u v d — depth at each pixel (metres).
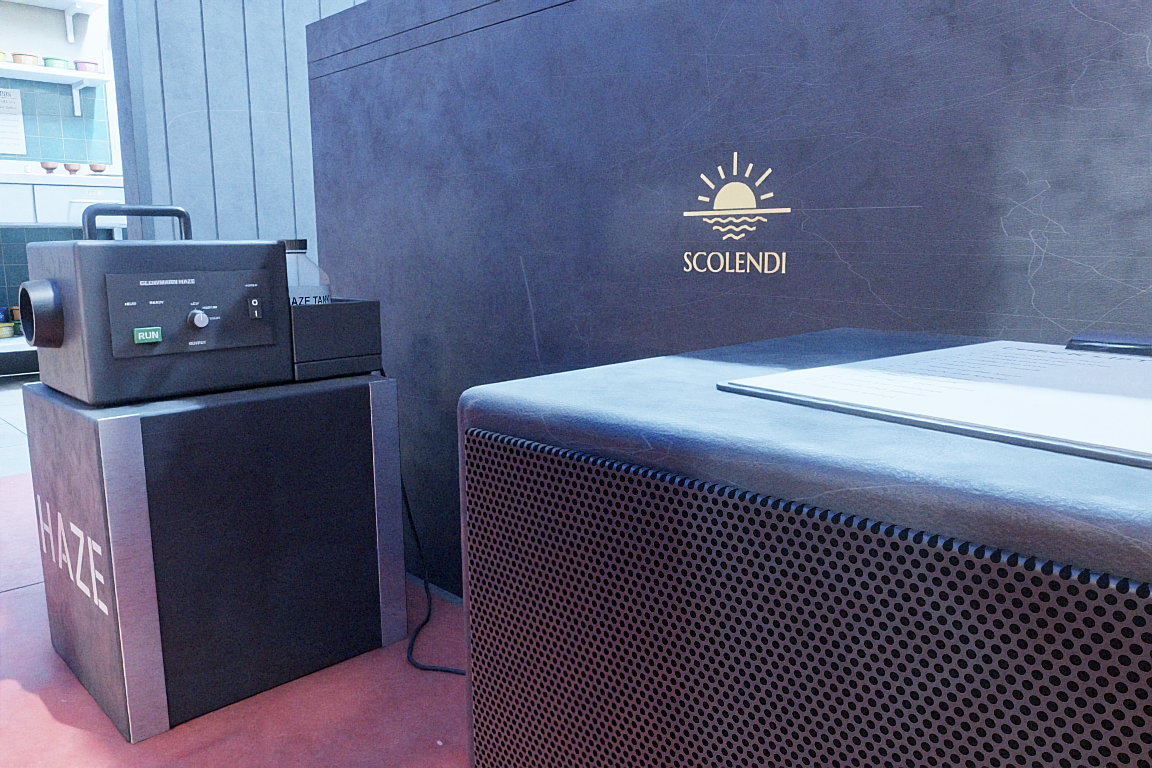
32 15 3.868
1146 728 0.241
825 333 0.725
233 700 1.087
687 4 0.948
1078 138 0.689
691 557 0.352
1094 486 0.267
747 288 0.936
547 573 0.418
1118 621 0.243
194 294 1.053
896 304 0.817
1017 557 0.262
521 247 1.199
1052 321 0.720
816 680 0.316
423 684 1.136
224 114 2.373
